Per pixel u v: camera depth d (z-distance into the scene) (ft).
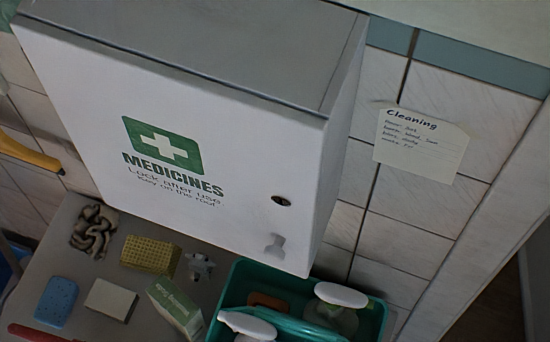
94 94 2.667
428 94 2.720
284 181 2.709
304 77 2.350
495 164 2.970
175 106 2.506
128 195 3.532
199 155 2.790
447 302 4.400
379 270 4.507
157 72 2.364
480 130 2.799
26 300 5.108
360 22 2.431
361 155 3.318
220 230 3.475
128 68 2.393
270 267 4.868
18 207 6.492
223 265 5.199
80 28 2.426
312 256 3.501
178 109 2.517
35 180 5.578
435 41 2.449
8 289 7.094
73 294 5.019
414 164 3.200
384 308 4.763
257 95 2.346
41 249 5.252
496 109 2.647
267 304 4.915
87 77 2.566
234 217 3.247
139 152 2.992
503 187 2.999
